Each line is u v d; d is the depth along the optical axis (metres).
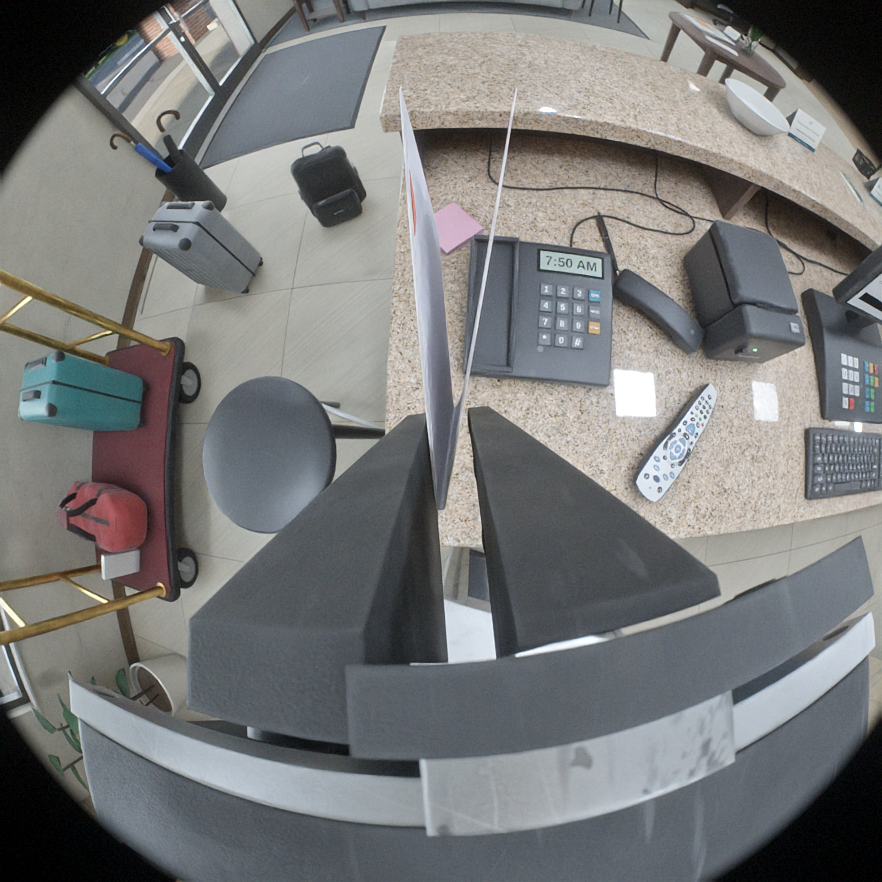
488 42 0.396
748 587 1.291
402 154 1.572
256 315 1.546
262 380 0.735
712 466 0.505
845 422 0.481
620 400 0.524
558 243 0.550
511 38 0.395
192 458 1.516
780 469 0.492
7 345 0.746
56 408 0.746
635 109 0.366
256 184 1.628
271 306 1.544
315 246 1.554
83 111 0.632
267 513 0.713
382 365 1.482
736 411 0.508
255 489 0.720
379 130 1.601
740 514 0.494
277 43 1.850
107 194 1.128
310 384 1.498
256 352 1.530
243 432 0.732
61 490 1.138
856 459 0.451
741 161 0.350
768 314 0.384
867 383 0.445
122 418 1.079
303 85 1.701
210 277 1.341
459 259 0.558
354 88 1.655
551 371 0.510
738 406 0.508
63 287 1.035
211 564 1.472
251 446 0.729
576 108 0.370
